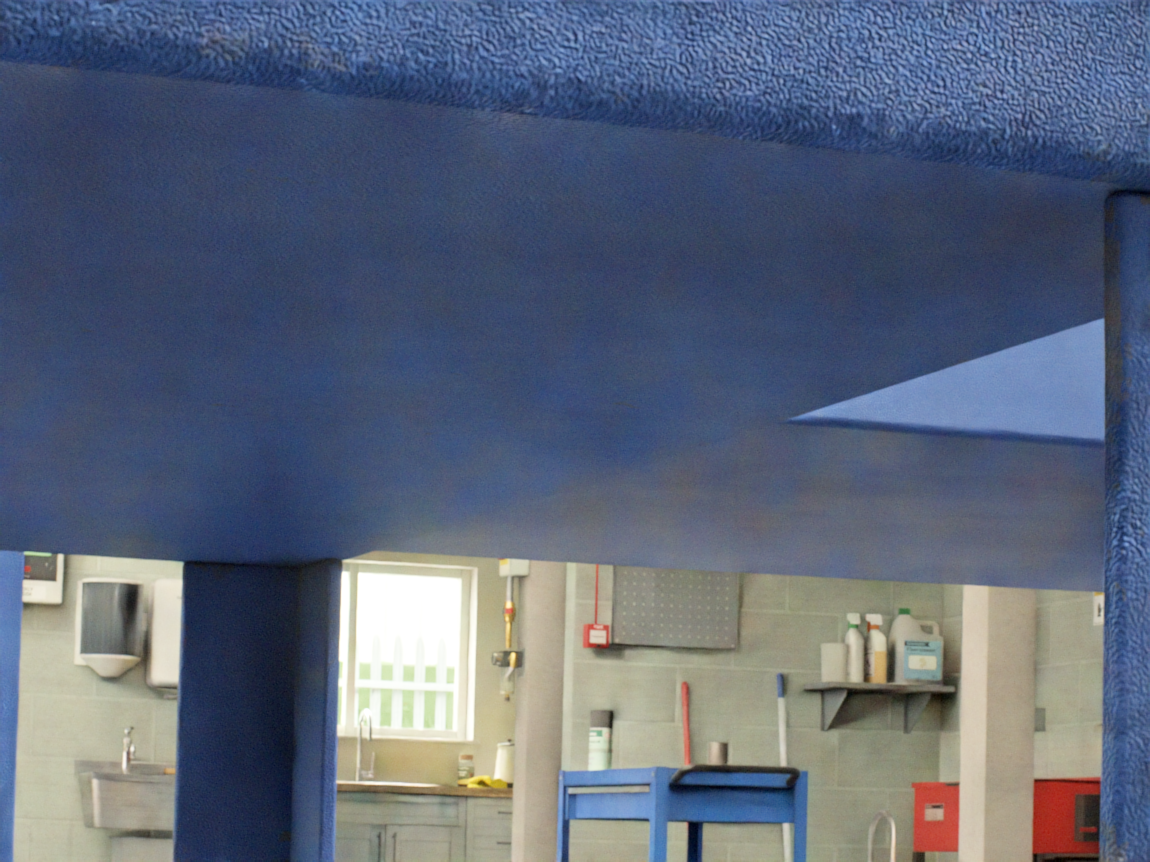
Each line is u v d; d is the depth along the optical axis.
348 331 0.367
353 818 13.452
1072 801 9.635
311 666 0.677
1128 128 0.272
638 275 0.326
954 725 11.344
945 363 0.379
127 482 0.534
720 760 7.819
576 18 0.254
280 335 0.371
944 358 0.375
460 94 0.251
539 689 8.910
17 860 10.187
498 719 14.354
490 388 0.410
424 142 0.266
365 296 0.343
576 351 0.378
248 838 0.682
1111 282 0.276
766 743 11.200
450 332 0.366
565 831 8.138
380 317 0.357
